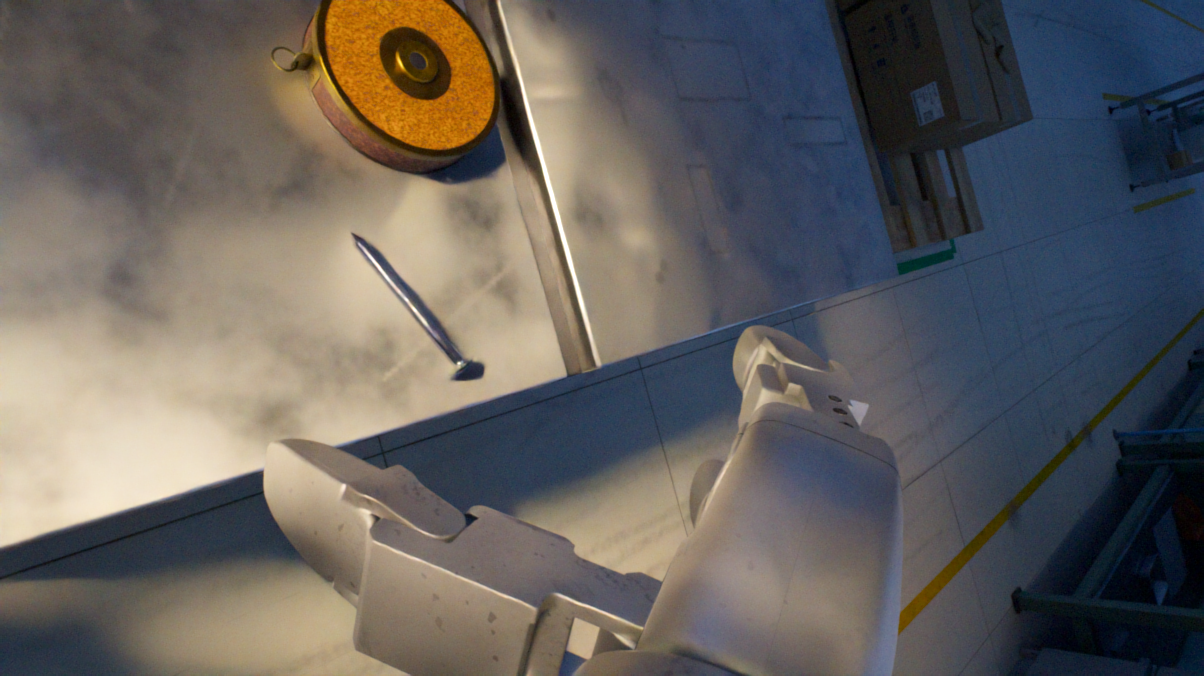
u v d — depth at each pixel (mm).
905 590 1971
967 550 2243
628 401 1429
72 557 828
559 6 451
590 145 447
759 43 596
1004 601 2346
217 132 305
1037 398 2850
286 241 315
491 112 372
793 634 102
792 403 180
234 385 291
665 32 517
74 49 276
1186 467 3135
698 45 540
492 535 133
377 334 335
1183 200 5458
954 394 2381
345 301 328
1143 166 4790
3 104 259
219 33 313
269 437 296
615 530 1350
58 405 254
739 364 232
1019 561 2474
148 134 288
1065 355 3152
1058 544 2722
